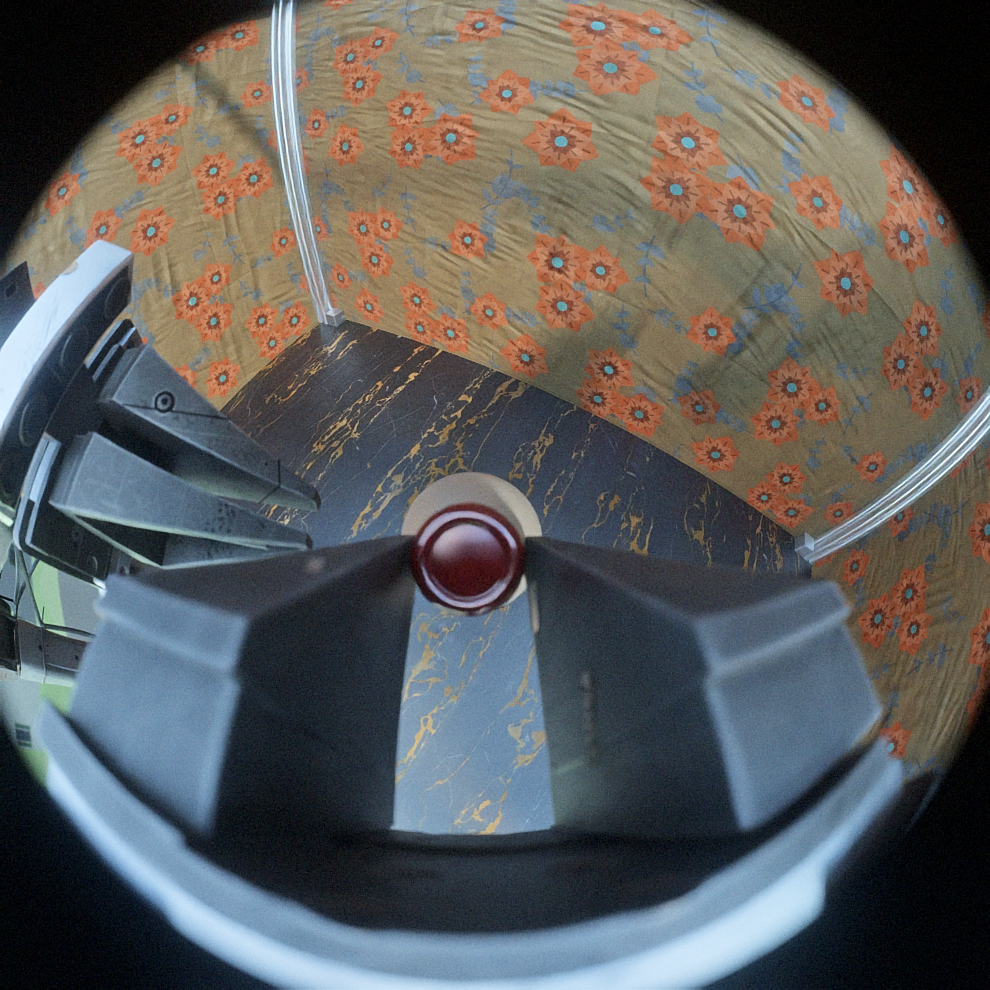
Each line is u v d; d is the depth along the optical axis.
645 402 0.530
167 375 0.068
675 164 0.200
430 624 0.425
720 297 0.313
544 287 0.454
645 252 0.327
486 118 0.236
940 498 0.137
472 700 0.379
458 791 0.311
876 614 0.237
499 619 0.434
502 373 0.657
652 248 0.316
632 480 0.553
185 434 0.074
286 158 0.315
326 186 0.405
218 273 0.399
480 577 0.086
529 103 0.199
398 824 0.274
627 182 0.254
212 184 0.243
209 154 0.182
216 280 0.405
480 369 0.660
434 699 0.376
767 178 0.141
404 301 0.613
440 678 0.391
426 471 0.537
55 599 2.066
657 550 0.493
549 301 0.472
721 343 0.364
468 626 0.427
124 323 0.059
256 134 0.224
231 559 0.101
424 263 0.511
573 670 0.052
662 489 0.549
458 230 0.426
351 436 0.564
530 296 0.481
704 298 0.330
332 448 0.550
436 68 0.162
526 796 0.310
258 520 0.093
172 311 0.350
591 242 0.355
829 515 0.415
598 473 0.555
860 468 0.308
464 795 0.308
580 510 0.520
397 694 0.068
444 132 0.271
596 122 0.196
